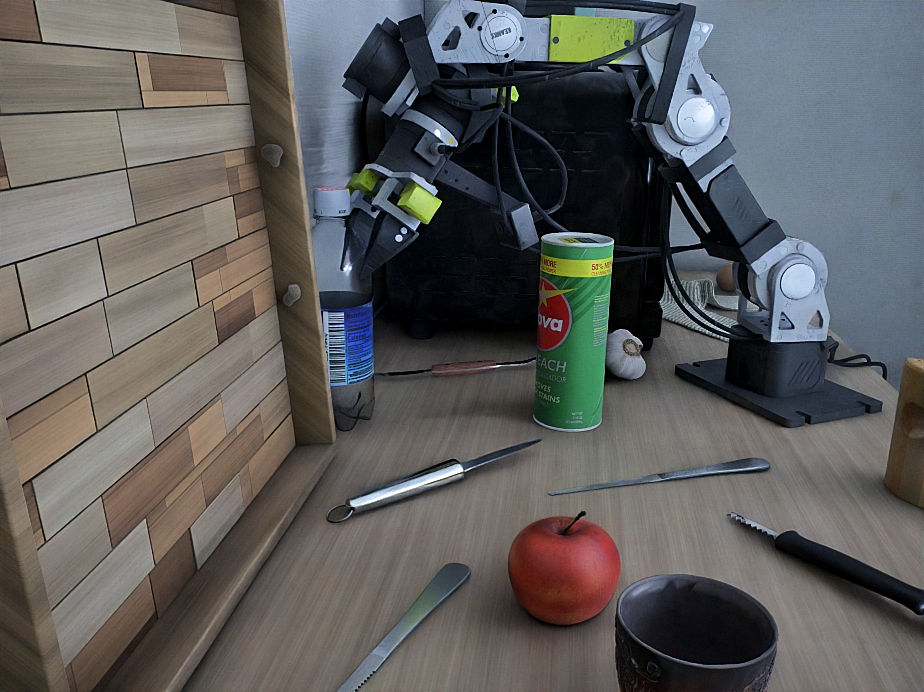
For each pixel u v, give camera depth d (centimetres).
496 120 77.7
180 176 53.2
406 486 65.6
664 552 59.2
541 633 50.1
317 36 87.0
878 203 145.7
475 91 75.0
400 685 45.6
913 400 65.8
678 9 74.8
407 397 87.9
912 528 63.1
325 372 70.8
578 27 75.0
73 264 41.6
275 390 68.3
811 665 47.8
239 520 60.1
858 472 72.3
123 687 43.2
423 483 66.4
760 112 143.9
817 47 140.0
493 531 61.6
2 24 37.0
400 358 100.4
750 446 77.2
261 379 65.4
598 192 97.9
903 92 140.3
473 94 74.9
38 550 38.2
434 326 108.5
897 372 153.4
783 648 49.2
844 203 146.3
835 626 51.3
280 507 61.6
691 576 43.6
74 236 41.8
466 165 99.0
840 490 69.0
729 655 43.0
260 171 66.4
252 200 64.8
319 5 87.1
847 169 144.7
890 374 153.7
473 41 73.5
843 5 137.7
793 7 138.7
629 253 99.2
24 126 38.3
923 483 65.8
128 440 46.0
